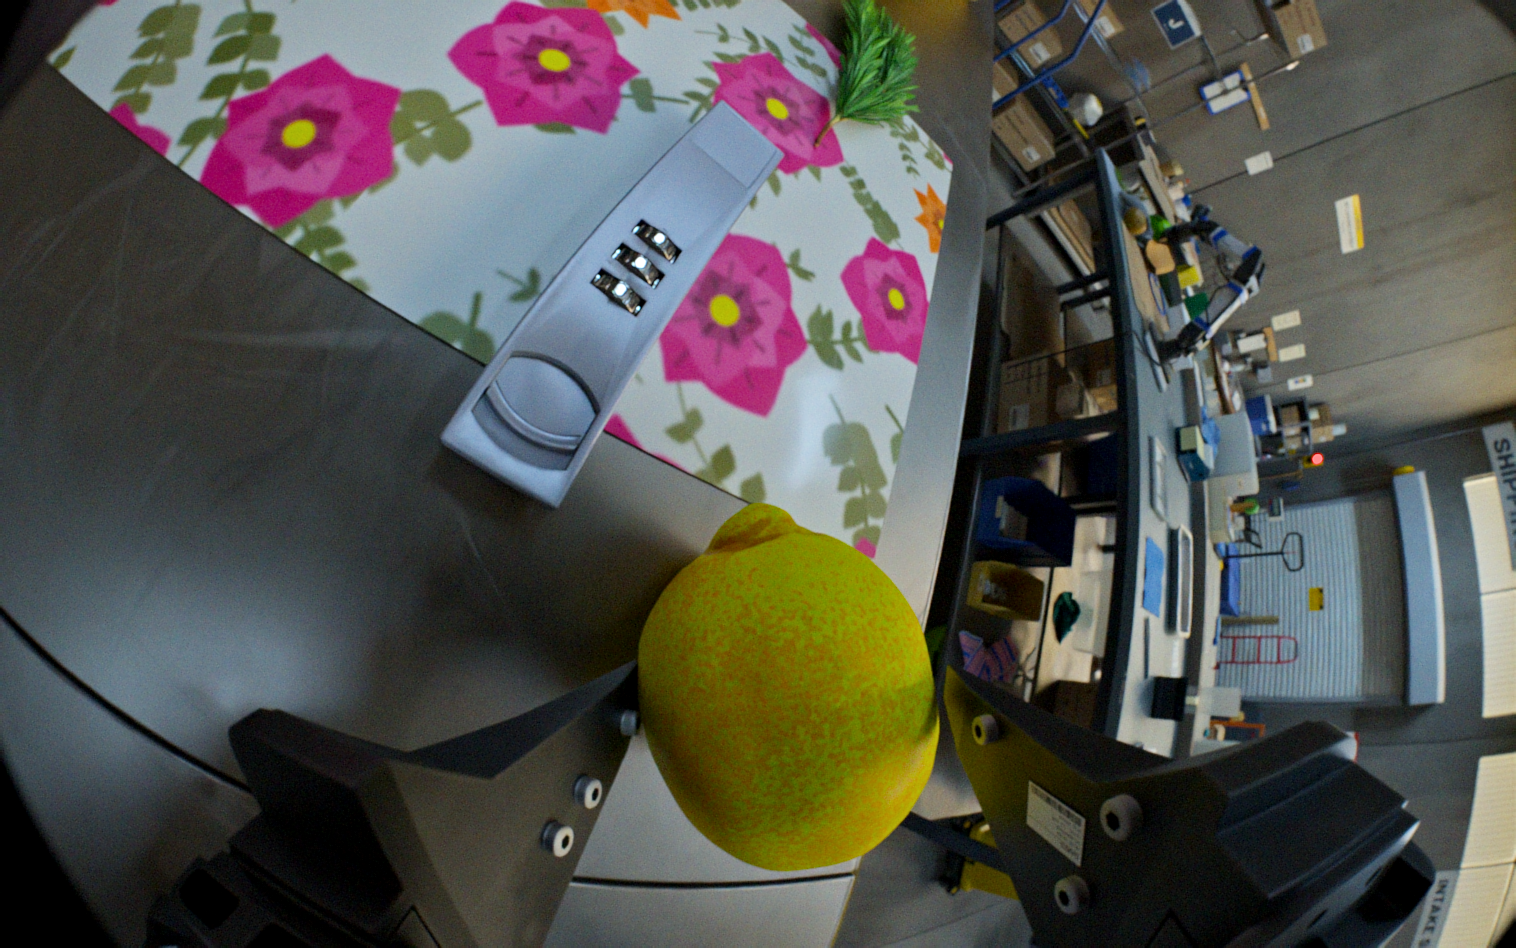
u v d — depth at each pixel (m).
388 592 0.091
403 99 0.107
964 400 0.246
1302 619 3.996
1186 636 1.064
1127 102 2.406
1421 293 2.367
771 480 0.164
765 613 0.091
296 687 0.070
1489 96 0.950
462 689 0.096
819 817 0.077
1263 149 2.350
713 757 0.080
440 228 0.112
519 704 0.103
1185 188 2.908
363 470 0.093
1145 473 1.037
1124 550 1.005
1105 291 2.172
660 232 0.135
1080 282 2.183
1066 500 1.748
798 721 0.080
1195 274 2.735
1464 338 2.331
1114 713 0.788
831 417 0.186
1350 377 3.537
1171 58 2.182
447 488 0.105
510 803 0.054
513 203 0.127
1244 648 4.442
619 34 0.159
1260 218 2.787
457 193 0.116
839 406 0.189
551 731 0.068
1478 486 2.634
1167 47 2.136
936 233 0.260
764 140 0.171
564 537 0.122
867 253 0.219
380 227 0.101
